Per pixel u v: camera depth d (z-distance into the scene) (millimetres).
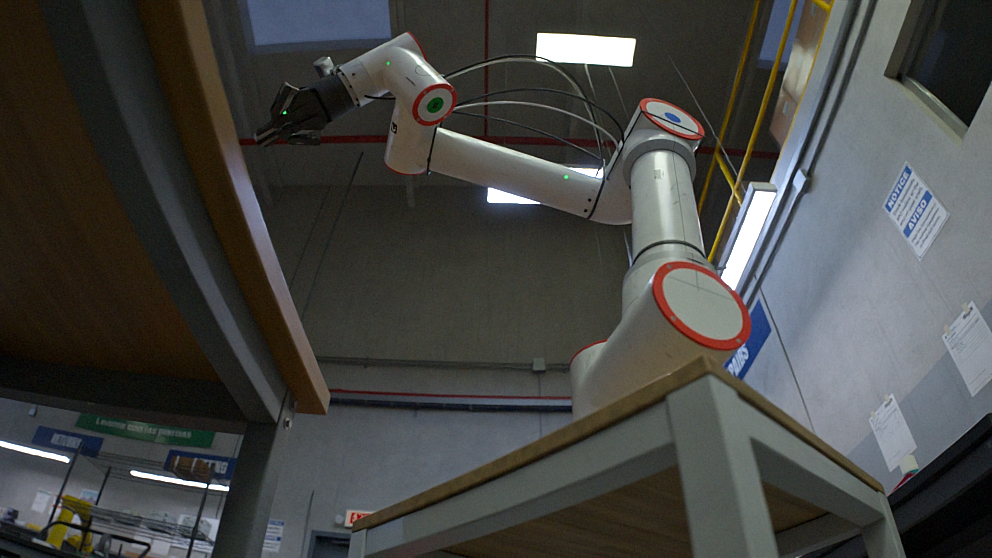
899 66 1999
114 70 280
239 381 509
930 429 1723
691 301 524
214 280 436
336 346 6648
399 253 7899
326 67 894
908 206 1928
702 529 270
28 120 345
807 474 372
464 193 8978
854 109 2287
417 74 817
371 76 854
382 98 880
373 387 6246
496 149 914
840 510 451
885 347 2065
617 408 367
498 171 908
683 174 745
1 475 4795
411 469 5525
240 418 575
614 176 898
